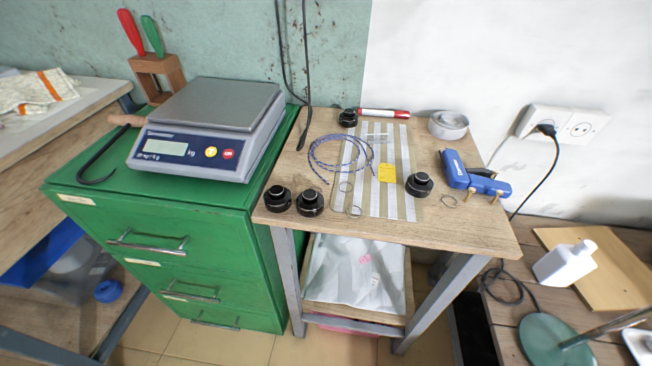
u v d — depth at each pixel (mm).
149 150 501
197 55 705
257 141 522
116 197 484
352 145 610
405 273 988
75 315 902
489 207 487
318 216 460
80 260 1014
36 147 574
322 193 501
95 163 544
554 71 605
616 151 719
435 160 583
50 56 774
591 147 722
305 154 585
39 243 813
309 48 650
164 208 477
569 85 621
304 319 877
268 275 656
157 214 495
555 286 731
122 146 587
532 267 759
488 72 628
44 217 634
